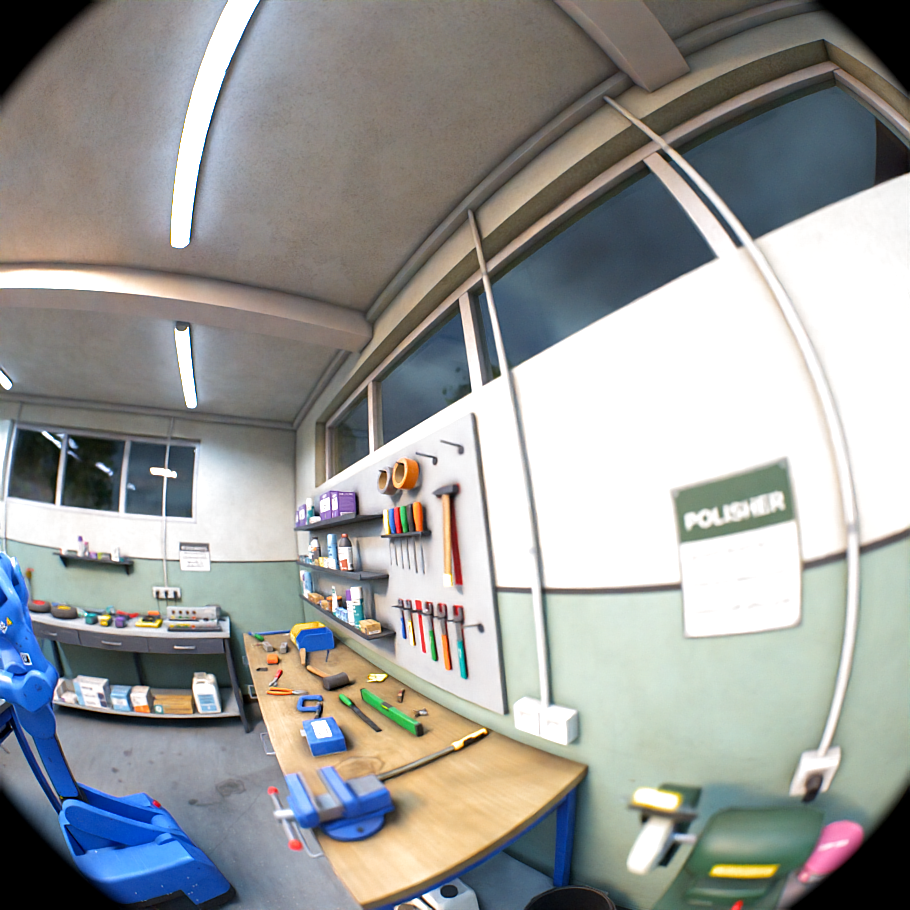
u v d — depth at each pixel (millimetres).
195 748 1121
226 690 1895
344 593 1746
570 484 724
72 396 1593
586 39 400
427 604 1084
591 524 670
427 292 1308
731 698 342
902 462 169
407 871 234
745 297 417
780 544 351
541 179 830
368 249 1290
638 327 608
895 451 183
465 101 670
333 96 582
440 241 1238
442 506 1014
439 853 289
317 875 426
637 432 605
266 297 1371
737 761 266
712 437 480
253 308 1316
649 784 387
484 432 967
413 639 1129
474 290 1246
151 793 494
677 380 540
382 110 672
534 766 569
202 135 515
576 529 698
